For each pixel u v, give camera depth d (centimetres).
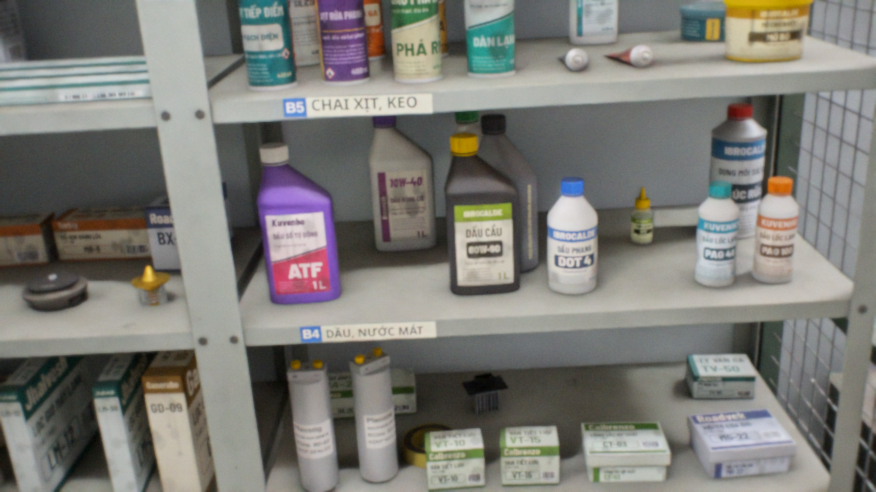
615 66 120.3
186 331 122.5
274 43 114.7
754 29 115.9
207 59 148.0
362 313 124.9
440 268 139.4
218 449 128.6
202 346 122.6
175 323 125.0
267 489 141.7
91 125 112.0
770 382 174.1
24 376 136.8
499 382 160.2
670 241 145.2
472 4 114.5
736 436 139.3
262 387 173.1
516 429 140.8
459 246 125.9
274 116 111.7
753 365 171.9
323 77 118.6
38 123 111.9
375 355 137.0
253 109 111.4
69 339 122.7
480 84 112.9
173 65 108.9
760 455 136.8
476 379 158.5
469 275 127.4
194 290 119.6
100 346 123.1
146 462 144.2
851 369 124.2
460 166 122.7
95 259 150.6
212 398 125.6
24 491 138.6
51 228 152.6
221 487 130.9
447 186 124.0
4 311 132.3
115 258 150.4
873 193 115.0
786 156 157.9
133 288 138.2
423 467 144.7
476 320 121.9
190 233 116.7
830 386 168.7
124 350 123.4
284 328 122.2
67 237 149.4
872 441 152.4
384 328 122.2
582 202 124.2
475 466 137.7
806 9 115.6
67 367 148.3
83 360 154.3
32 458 136.4
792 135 156.5
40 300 129.2
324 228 125.4
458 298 128.1
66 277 133.3
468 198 123.2
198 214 115.8
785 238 124.2
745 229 144.1
